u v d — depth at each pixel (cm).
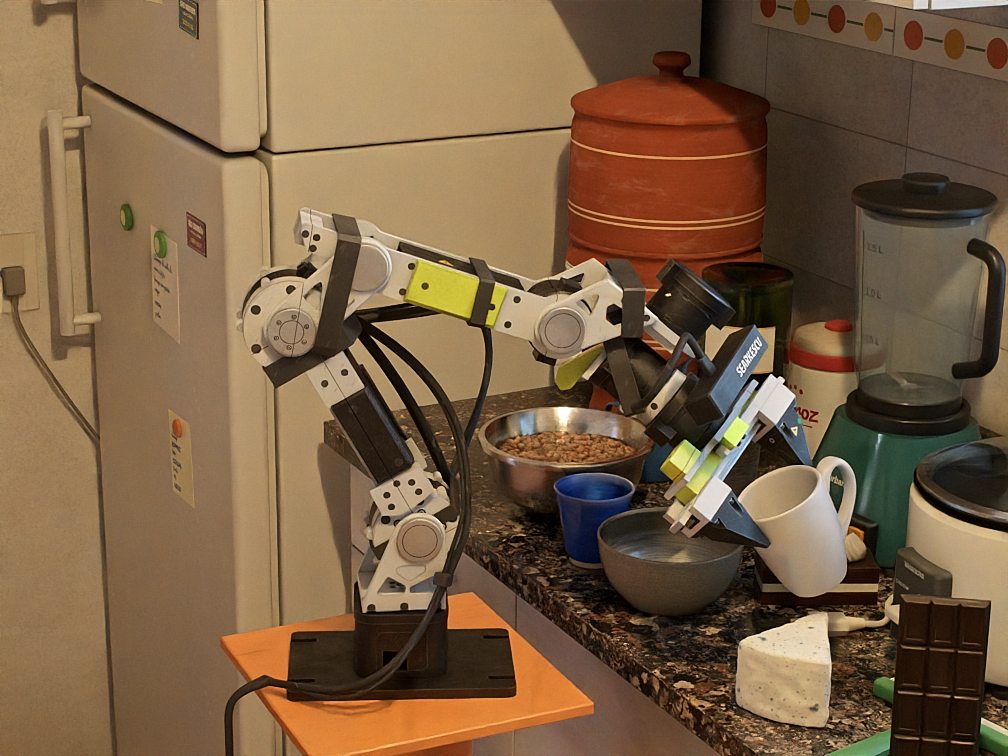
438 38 255.2
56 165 294.9
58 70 300.2
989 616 165.0
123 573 313.2
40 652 325.6
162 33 260.8
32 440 314.7
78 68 301.5
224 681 274.5
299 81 248.1
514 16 259.3
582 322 176.8
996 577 181.7
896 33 241.6
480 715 180.7
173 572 289.1
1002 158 228.2
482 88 260.1
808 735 178.6
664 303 179.9
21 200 303.1
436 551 181.7
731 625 200.3
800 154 262.6
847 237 256.0
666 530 211.4
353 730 177.7
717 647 195.5
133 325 290.3
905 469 210.2
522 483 220.8
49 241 307.0
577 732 213.3
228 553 265.4
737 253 245.0
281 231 252.6
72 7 298.5
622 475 221.0
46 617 324.3
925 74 238.2
